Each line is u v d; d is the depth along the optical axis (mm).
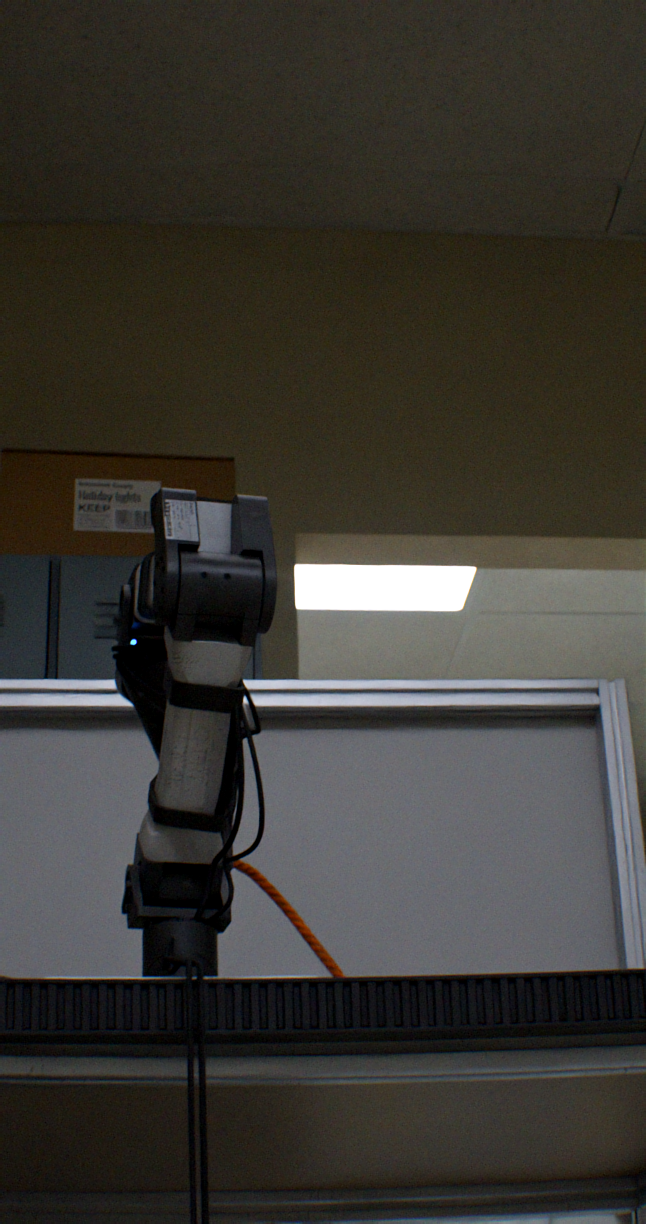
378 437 3335
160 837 1525
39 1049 1378
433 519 3267
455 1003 1371
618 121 3296
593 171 3423
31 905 2356
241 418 3326
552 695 2520
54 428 3279
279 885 2397
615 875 2408
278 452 3300
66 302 3409
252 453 3294
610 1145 1982
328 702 2480
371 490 3282
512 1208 2168
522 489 3314
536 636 5210
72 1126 1762
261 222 3524
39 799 2425
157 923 1509
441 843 2441
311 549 3282
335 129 3293
